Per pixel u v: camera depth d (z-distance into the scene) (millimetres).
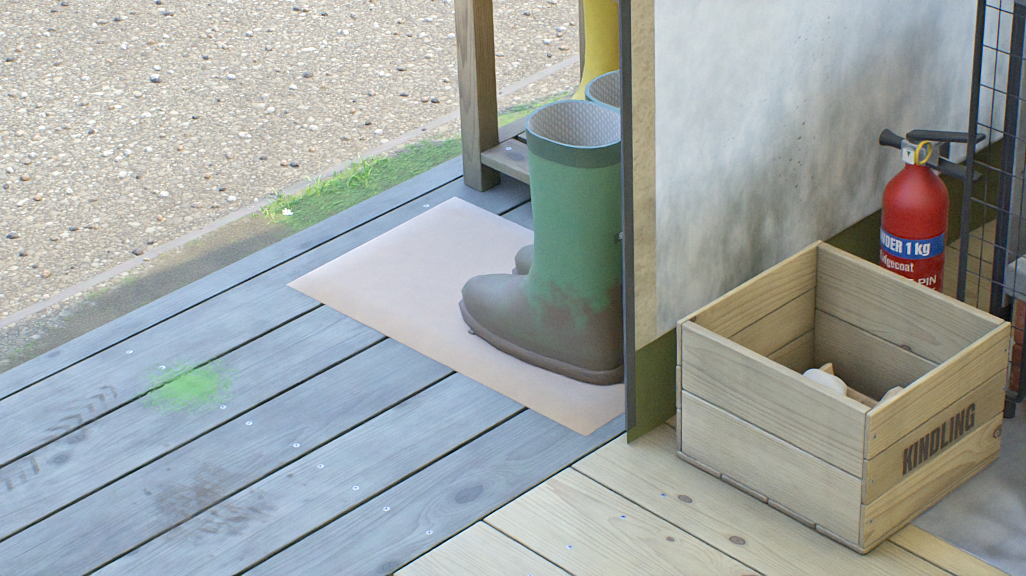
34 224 3511
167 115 3811
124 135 3755
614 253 2938
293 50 4009
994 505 2794
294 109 3813
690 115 2803
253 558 2762
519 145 3497
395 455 2934
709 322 2841
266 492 2875
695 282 2926
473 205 3478
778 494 2789
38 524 2836
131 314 3271
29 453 2976
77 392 3086
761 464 2791
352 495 2863
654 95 2725
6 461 2955
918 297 2852
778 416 2734
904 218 2989
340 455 2938
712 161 2865
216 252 3417
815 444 2705
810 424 2698
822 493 2729
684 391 2845
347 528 2806
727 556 2732
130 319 3255
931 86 3146
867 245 3178
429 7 4143
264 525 2817
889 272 2883
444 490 2865
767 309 2921
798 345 3002
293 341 3176
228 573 2739
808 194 3026
